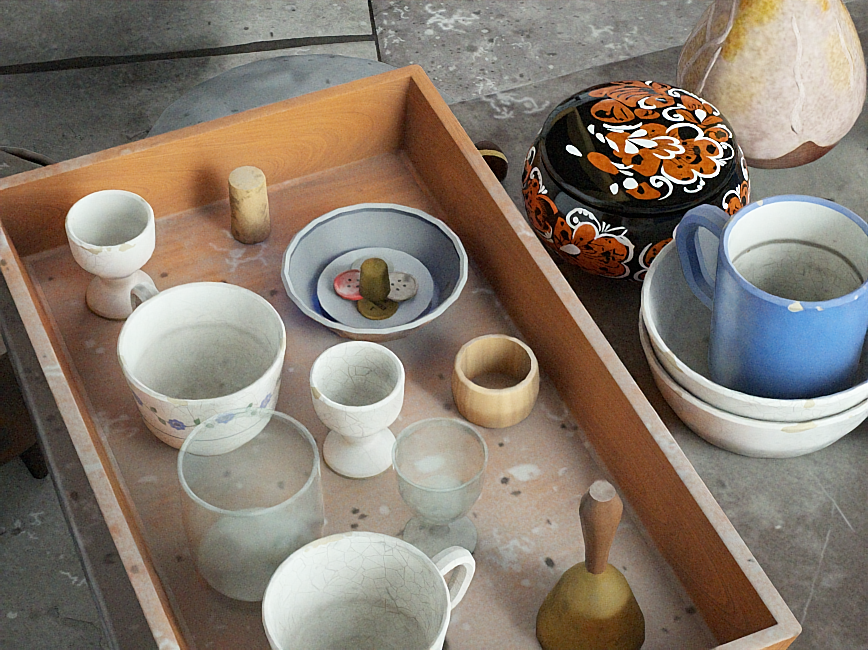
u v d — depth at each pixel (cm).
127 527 100.0
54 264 119.1
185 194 121.5
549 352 112.6
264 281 118.1
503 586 103.4
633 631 99.7
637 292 118.7
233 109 178.4
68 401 105.5
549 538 105.4
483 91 227.6
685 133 116.2
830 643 102.0
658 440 103.8
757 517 107.4
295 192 123.3
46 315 116.0
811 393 106.8
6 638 177.4
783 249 109.7
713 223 107.5
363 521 106.2
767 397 107.2
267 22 236.0
